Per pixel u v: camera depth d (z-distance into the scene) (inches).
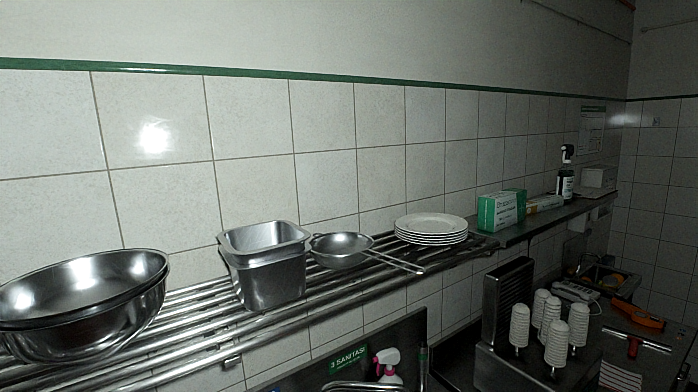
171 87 24.70
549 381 35.67
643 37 78.93
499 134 51.23
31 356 14.56
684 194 76.85
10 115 19.67
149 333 20.33
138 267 22.54
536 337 43.45
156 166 24.93
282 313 21.90
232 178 28.44
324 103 32.54
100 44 21.77
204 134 26.59
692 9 70.29
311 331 35.84
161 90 24.34
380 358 37.85
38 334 14.11
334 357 37.24
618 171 88.34
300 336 35.10
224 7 25.94
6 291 17.23
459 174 46.79
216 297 24.41
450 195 46.31
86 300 20.94
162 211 25.63
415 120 40.13
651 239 83.95
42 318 14.01
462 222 34.46
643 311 57.56
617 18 73.30
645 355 48.23
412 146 40.50
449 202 46.42
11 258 20.68
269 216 30.98
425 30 38.88
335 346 38.19
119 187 23.72
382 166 38.16
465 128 46.03
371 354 40.71
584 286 69.98
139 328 17.58
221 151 27.57
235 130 27.97
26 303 18.22
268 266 21.61
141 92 23.62
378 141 37.26
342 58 32.94
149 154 24.53
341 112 33.84
